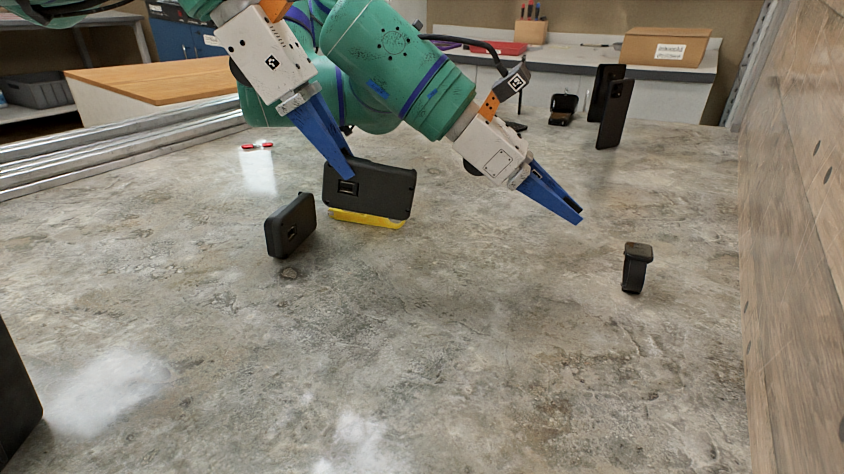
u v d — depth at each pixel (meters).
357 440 0.491
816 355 0.399
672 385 0.569
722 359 0.609
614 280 0.747
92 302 0.677
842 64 0.585
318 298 0.689
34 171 0.948
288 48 0.568
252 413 0.519
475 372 0.572
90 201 0.933
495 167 0.666
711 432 0.517
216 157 1.149
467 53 2.498
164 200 0.946
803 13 0.984
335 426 0.505
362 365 0.578
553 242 0.843
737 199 1.009
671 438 0.508
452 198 0.992
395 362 0.583
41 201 0.927
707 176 1.112
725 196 1.021
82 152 1.030
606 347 0.617
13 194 0.930
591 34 2.714
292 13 0.741
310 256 0.785
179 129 1.182
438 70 0.655
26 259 0.764
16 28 3.370
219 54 3.206
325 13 1.371
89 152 1.030
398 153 1.216
